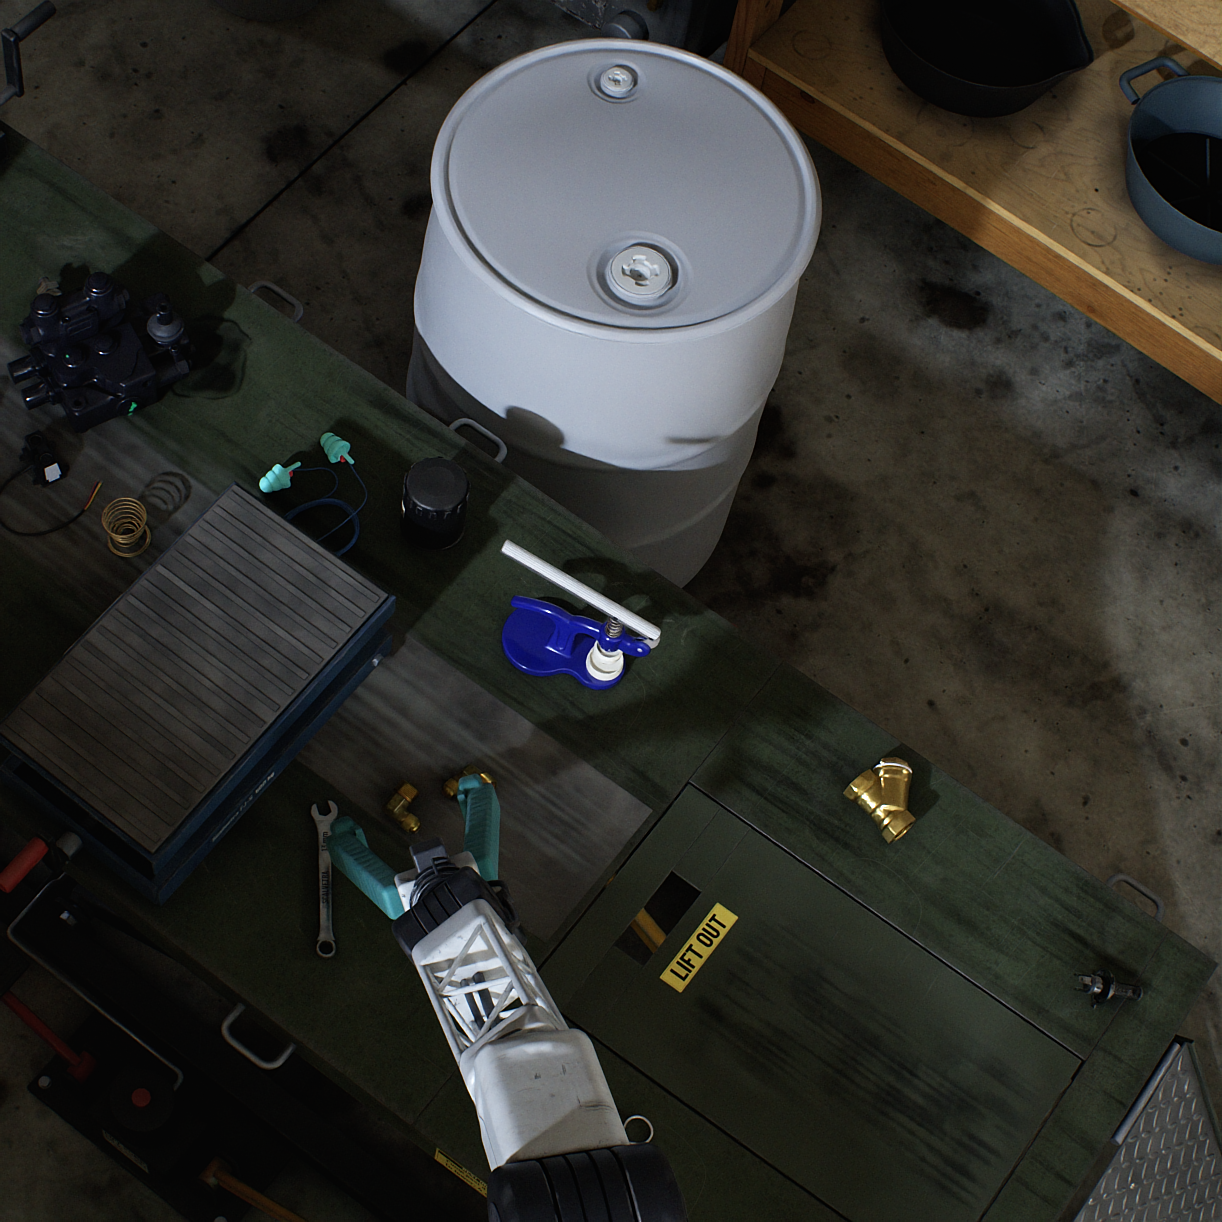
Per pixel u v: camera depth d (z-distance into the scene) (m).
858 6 3.616
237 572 2.459
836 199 3.694
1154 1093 2.464
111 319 2.670
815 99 3.533
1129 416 3.565
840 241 3.654
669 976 2.448
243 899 2.428
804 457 3.447
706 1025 2.428
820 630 3.309
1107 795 3.242
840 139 3.565
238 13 3.719
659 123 2.773
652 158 2.745
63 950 2.873
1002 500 3.457
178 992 2.932
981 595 3.372
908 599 3.353
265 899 2.431
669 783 2.557
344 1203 2.829
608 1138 1.564
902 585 3.363
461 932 1.902
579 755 2.559
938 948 2.503
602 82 2.790
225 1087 2.818
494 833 2.272
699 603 2.670
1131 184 3.461
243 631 2.427
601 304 2.632
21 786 2.407
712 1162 2.356
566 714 2.581
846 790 2.550
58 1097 2.825
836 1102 2.404
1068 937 2.528
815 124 3.575
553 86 2.781
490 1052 1.648
